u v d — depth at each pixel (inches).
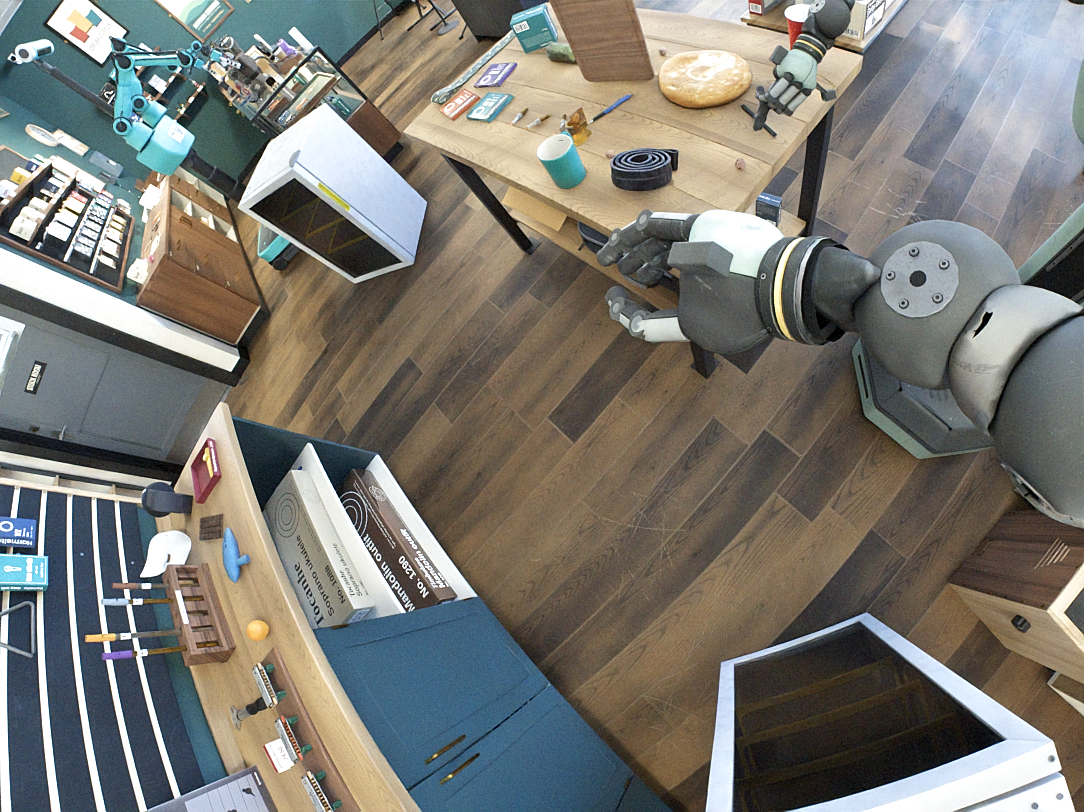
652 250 12.72
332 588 43.46
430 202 91.81
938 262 4.85
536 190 35.48
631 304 13.07
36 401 65.82
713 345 9.81
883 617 38.71
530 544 58.99
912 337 5.29
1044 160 41.74
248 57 78.30
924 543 39.19
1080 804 21.16
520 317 71.31
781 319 7.97
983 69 49.04
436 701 33.19
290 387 93.26
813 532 45.26
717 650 45.31
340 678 28.23
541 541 58.51
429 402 73.70
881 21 54.84
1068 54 42.03
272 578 31.83
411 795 22.83
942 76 52.25
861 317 6.32
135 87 62.63
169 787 21.05
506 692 40.71
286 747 23.89
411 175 99.27
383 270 88.01
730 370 55.28
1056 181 40.38
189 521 40.71
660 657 47.61
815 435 48.47
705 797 39.12
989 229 44.16
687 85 30.37
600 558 54.65
